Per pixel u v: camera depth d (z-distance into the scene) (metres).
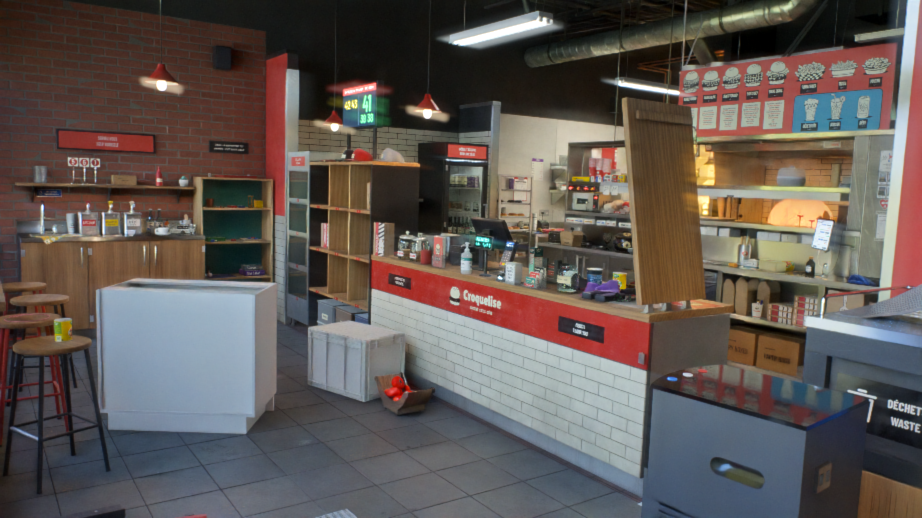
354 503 3.255
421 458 3.816
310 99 7.678
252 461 3.695
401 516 3.145
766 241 5.644
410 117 8.408
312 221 6.578
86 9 6.380
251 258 7.492
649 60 10.638
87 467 3.545
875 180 4.948
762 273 5.280
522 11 9.180
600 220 7.227
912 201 2.340
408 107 8.378
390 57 8.171
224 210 7.275
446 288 4.696
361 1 7.889
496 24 5.894
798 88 5.395
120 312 4.017
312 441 4.007
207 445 3.894
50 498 3.196
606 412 3.536
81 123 6.460
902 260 2.371
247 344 4.044
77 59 6.385
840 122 5.143
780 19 6.400
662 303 3.623
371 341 4.744
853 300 4.756
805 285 5.386
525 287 4.029
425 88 8.481
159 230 6.500
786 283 5.512
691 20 7.101
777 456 1.373
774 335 5.367
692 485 1.520
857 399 1.517
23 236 5.948
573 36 9.725
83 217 6.244
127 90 6.645
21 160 6.224
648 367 3.317
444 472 3.641
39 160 6.305
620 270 6.452
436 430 4.256
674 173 3.434
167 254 6.506
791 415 1.391
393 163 5.609
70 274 6.070
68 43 6.332
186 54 6.908
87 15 6.391
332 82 7.800
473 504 3.288
